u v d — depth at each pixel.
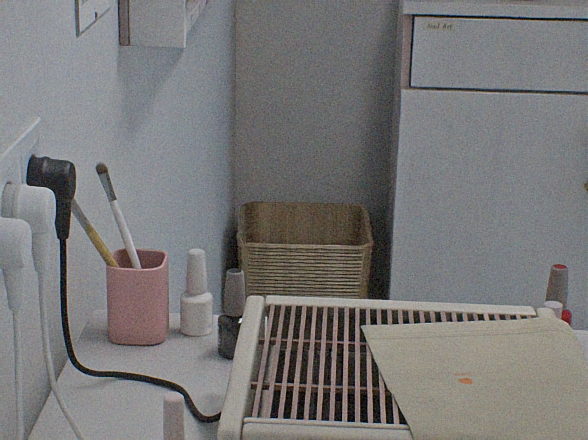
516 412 0.819
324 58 2.817
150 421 0.992
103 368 1.081
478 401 0.833
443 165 2.505
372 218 2.941
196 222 2.176
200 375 1.072
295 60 2.822
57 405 1.014
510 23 2.403
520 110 2.459
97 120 1.268
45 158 0.954
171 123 1.812
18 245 0.813
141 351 1.115
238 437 0.793
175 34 1.362
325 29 2.794
